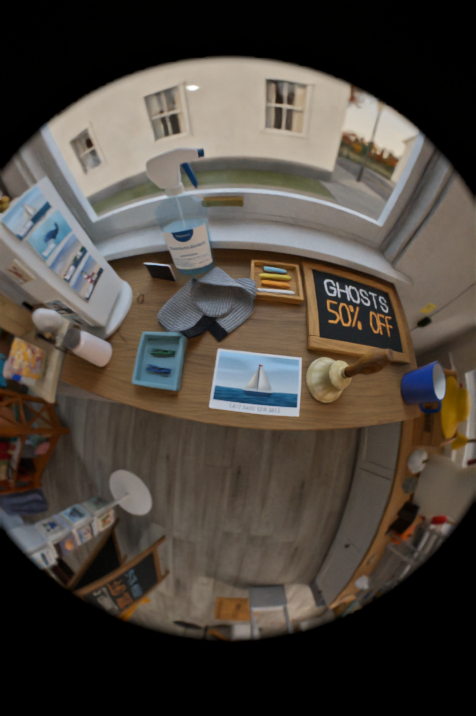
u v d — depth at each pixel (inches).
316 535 24.99
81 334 9.06
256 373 11.08
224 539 27.29
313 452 34.83
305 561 20.88
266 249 13.13
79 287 8.27
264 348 11.64
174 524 29.22
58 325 13.45
